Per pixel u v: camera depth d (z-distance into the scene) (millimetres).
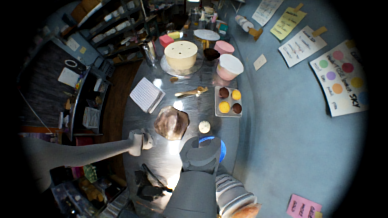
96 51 677
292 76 140
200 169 102
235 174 428
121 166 970
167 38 471
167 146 386
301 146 81
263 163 239
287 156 126
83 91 606
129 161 332
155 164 352
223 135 419
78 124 523
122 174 912
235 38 576
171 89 458
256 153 320
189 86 470
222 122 436
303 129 91
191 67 489
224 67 398
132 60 1440
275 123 242
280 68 197
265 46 252
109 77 1422
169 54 389
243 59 521
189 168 106
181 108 438
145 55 376
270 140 250
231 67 399
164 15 1564
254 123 406
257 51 335
